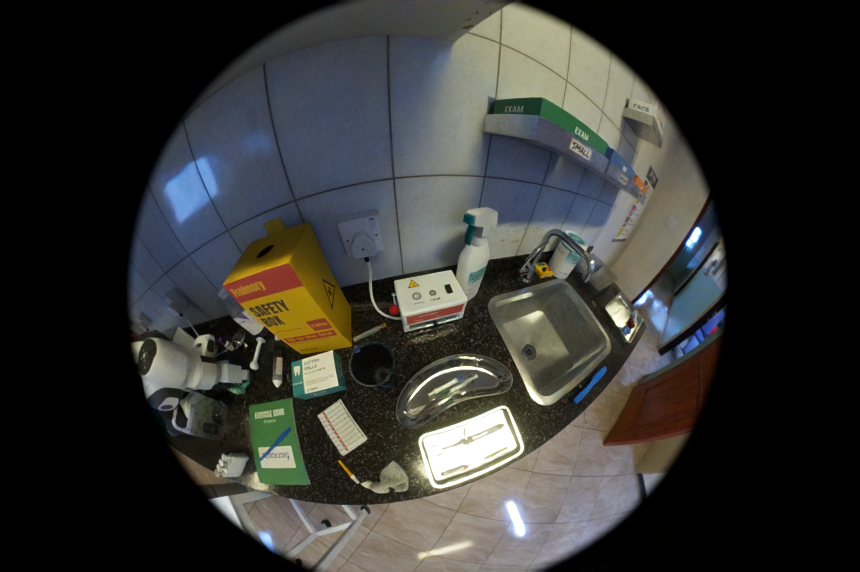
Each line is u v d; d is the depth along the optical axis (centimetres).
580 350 51.0
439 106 19.2
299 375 29.5
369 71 12.1
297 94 10.9
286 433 22.5
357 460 22.8
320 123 16.3
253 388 28.1
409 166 27.0
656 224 56.5
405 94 16.6
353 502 16.2
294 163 19.5
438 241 42.6
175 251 13.5
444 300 39.1
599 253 78.8
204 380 13.8
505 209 39.7
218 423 15.5
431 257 46.1
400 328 43.7
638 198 27.5
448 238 42.7
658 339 108.6
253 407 24.4
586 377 32.1
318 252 29.3
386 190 29.5
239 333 35.1
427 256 45.4
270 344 37.4
